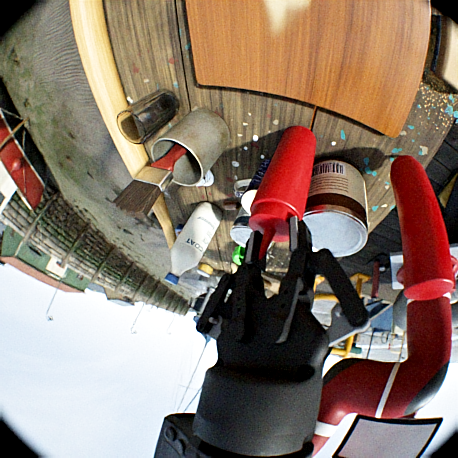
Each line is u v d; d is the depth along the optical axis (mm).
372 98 147
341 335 79
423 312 241
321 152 262
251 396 61
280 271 726
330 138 235
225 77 203
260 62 170
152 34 161
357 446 130
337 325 85
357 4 53
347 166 238
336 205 201
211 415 59
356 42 99
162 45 180
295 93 191
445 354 127
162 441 58
